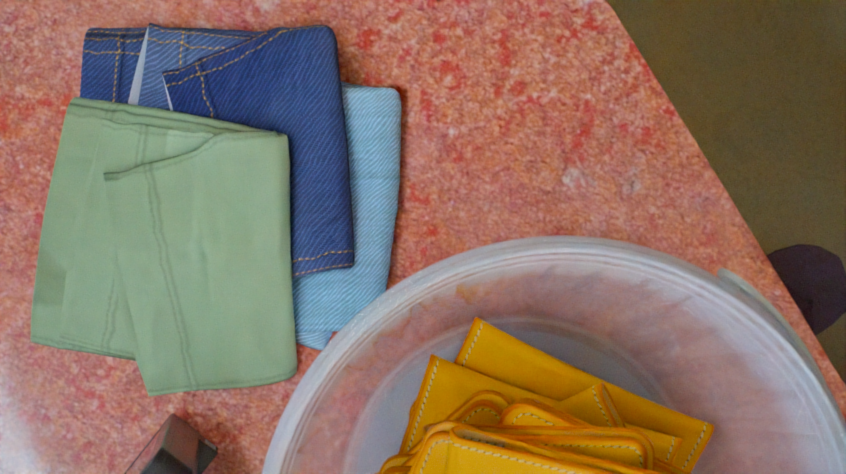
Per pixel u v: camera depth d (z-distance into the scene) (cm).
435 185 66.7
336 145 63.8
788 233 140.1
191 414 65.8
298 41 64.1
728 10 141.8
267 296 63.0
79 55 67.1
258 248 62.6
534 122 66.9
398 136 65.7
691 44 141.6
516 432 54.5
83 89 66.4
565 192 66.7
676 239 66.5
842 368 139.1
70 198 65.8
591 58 67.2
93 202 65.0
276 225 62.6
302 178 63.7
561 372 59.2
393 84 67.1
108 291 65.2
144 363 65.4
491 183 66.7
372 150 65.1
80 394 65.9
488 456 52.1
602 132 66.9
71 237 65.6
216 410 65.9
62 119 66.9
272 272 62.7
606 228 66.6
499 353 59.3
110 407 65.8
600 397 57.1
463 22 67.3
